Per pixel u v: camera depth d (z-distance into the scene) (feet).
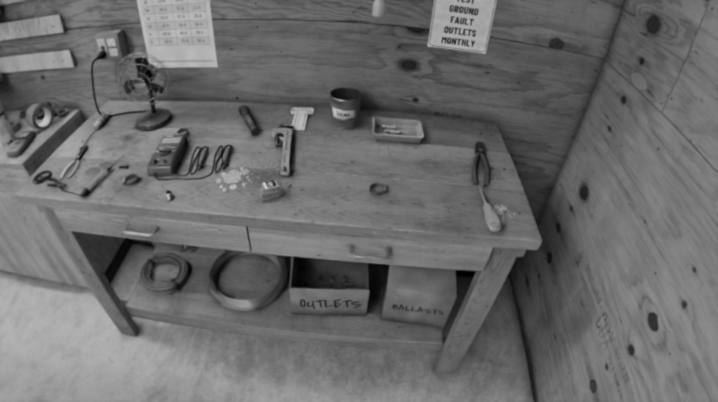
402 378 5.277
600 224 4.029
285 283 5.603
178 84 4.646
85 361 5.033
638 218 3.347
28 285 5.892
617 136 3.762
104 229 3.685
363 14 3.968
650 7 3.069
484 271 3.794
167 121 4.320
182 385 4.973
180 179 3.590
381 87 4.544
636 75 3.396
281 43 4.247
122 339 5.386
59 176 3.562
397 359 5.496
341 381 5.211
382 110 4.749
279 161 3.851
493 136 4.441
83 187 3.448
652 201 3.148
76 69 4.506
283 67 4.447
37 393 4.534
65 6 3.907
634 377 3.073
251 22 4.088
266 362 5.354
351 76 4.476
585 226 4.355
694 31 2.516
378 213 3.368
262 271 5.738
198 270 5.671
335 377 5.251
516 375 5.312
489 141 4.350
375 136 4.162
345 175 3.733
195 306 5.205
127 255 6.609
